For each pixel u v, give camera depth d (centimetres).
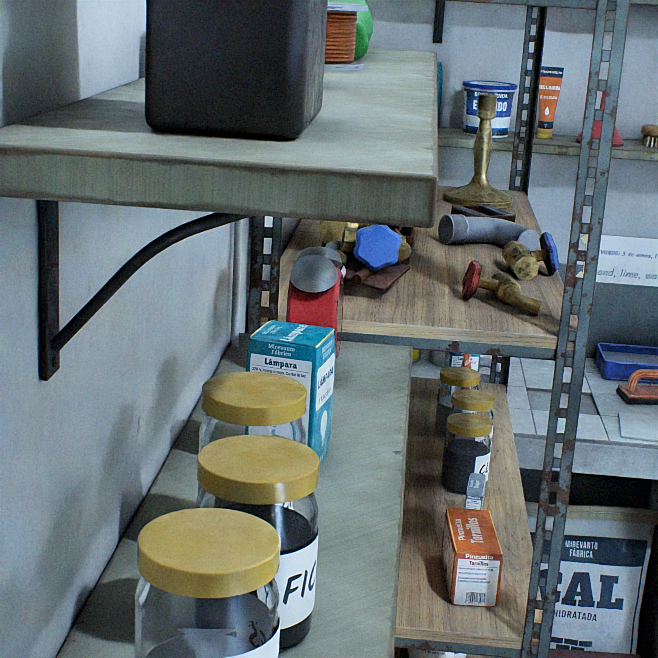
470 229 184.2
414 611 157.1
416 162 51.4
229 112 54.9
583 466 254.9
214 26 53.8
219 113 54.9
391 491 96.2
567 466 144.9
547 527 294.3
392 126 62.9
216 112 54.9
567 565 292.8
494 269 171.2
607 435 256.1
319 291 116.9
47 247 62.2
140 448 90.9
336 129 60.4
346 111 68.3
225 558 59.6
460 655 217.8
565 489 145.7
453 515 167.6
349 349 131.4
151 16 54.1
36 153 49.5
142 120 59.5
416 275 165.2
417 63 107.5
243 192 49.2
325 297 117.8
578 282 138.4
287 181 48.9
